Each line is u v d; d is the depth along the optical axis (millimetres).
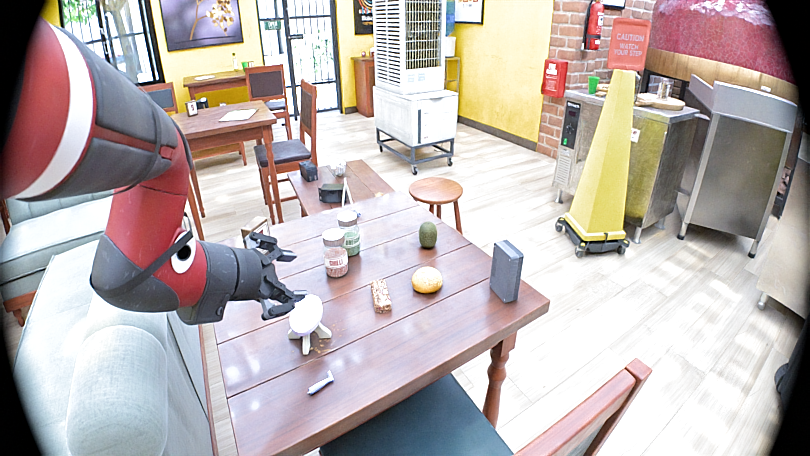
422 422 911
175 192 411
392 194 1324
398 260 971
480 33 4499
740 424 1302
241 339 738
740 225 2288
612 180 2200
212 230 2729
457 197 2047
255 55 4815
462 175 3587
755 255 2339
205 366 1447
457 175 3589
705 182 2322
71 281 1450
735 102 2052
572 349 1723
